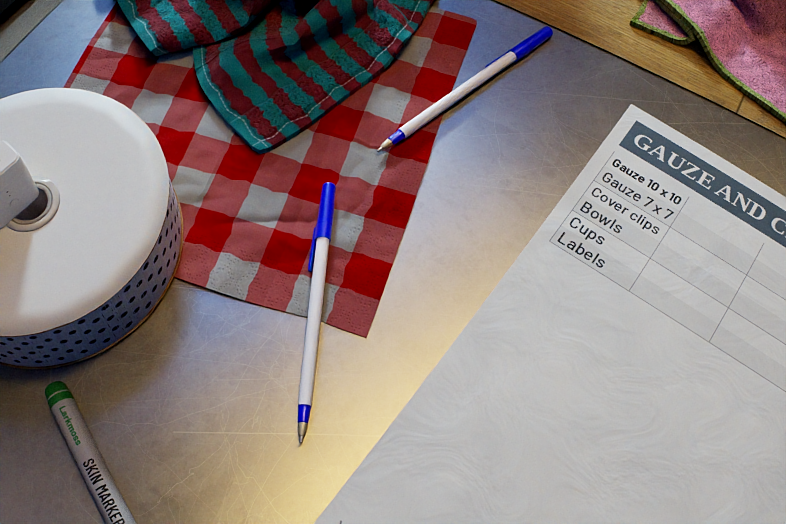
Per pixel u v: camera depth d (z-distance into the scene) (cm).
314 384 43.7
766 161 51.1
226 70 50.7
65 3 55.0
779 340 45.5
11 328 40.0
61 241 42.3
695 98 53.1
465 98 52.3
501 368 44.3
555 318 45.6
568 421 43.1
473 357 44.5
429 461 42.0
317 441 42.4
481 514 40.9
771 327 45.8
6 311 40.4
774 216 49.1
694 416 43.3
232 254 46.7
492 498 41.2
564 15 55.6
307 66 52.2
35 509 40.1
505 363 44.4
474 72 53.2
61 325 40.2
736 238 48.3
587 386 44.0
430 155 50.3
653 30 54.9
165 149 49.7
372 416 43.1
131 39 53.5
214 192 48.5
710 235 48.4
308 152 49.9
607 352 44.8
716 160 50.8
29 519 39.9
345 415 43.0
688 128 52.0
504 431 42.8
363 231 47.7
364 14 53.2
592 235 48.0
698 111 52.6
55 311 40.5
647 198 49.3
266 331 44.9
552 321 45.6
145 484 41.0
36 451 41.4
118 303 41.9
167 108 51.1
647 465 42.1
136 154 44.5
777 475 42.0
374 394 43.6
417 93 52.2
